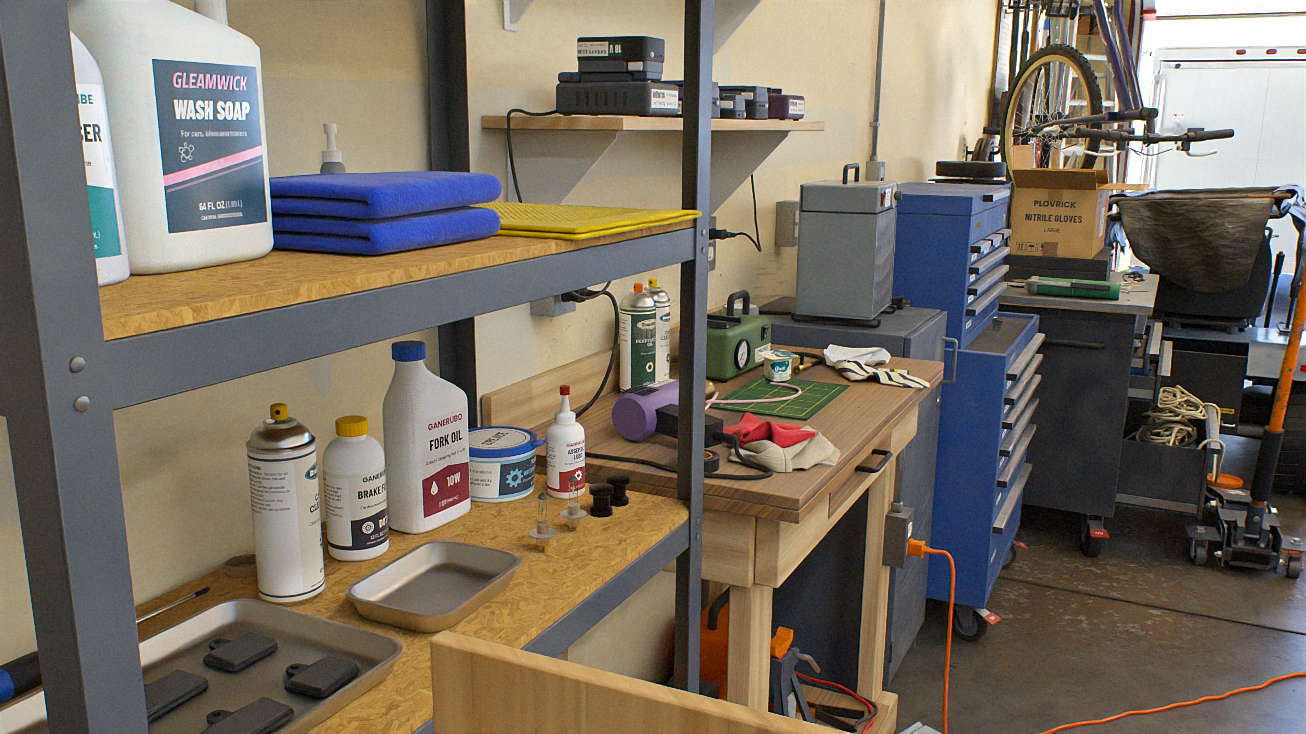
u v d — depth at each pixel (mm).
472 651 513
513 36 1610
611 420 1789
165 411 1118
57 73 543
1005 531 3094
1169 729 2511
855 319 2526
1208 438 3387
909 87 3886
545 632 1070
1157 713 2579
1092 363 3365
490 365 1651
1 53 517
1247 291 4043
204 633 1018
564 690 493
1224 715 2573
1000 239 3007
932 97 4248
